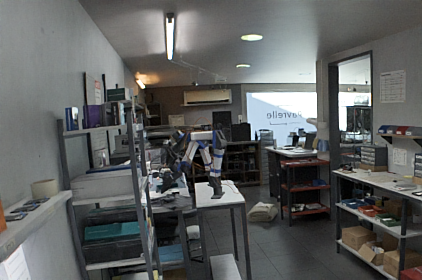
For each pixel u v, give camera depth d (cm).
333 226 465.9
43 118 114.3
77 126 139.6
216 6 208.3
